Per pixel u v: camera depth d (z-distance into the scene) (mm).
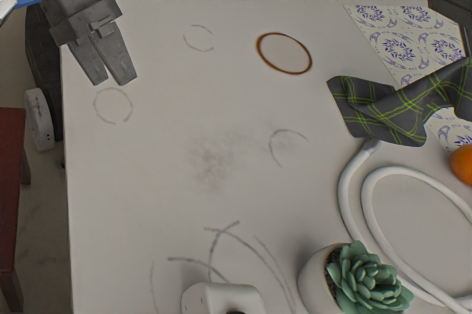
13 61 1579
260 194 543
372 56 717
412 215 536
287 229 515
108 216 513
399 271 491
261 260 490
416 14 794
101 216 513
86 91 635
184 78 662
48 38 1446
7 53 1604
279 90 657
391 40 744
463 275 492
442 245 514
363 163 581
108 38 395
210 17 758
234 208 529
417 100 554
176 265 481
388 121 589
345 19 775
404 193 555
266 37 733
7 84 1508
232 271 481
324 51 718
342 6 799
